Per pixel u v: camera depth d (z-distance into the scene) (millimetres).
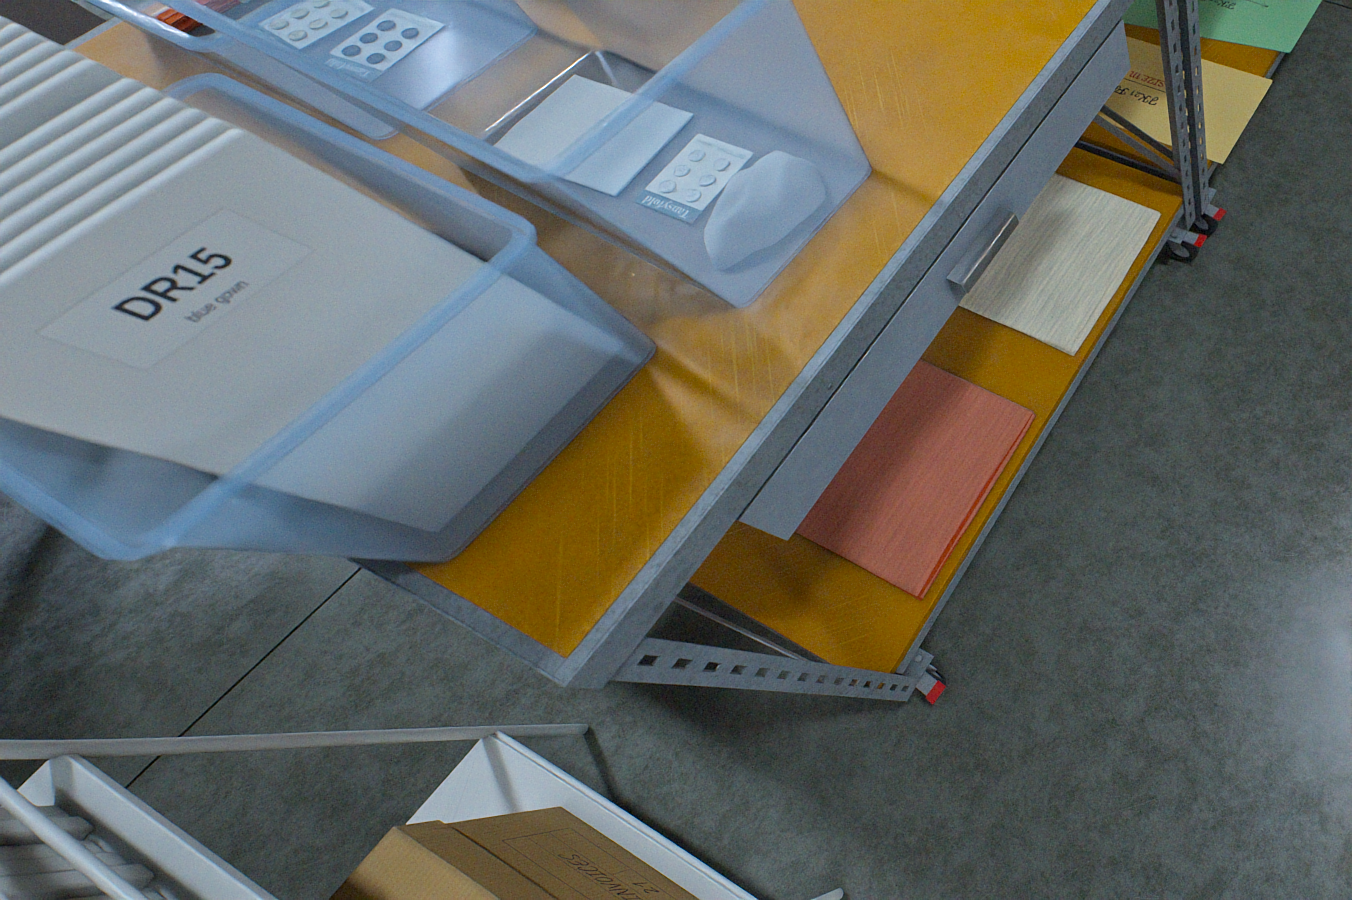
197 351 610
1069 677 1516
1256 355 1842
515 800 1260
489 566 742
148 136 601
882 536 1397
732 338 855
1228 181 2092
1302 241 1994
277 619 1611
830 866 1379
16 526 1719
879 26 1090
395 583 739
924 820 1408
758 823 1413
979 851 1383
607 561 741
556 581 734
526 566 741
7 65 638
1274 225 2020
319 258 647
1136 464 1721
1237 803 1409
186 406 612
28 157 596
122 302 579
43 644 1605
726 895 1190
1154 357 1846
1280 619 1559
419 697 1533
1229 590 1588
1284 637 1542
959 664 1531
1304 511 1662
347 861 1414
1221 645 1538
